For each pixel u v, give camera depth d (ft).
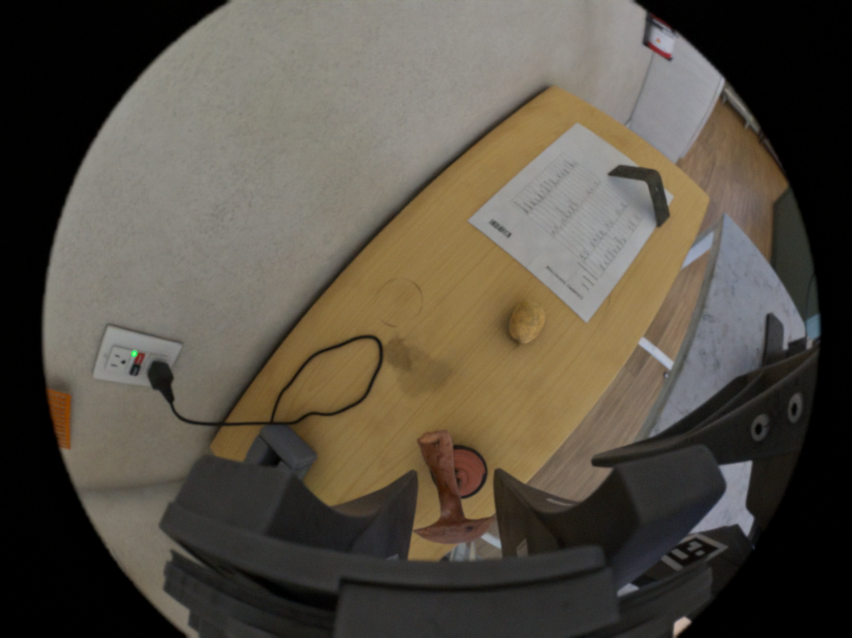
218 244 0.857
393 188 1.393
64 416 0.445
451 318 1.367
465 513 1.215
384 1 0.544
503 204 1.419
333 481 1.320
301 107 0.729
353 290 1.458
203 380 1.194
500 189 1.439
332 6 0.469
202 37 0.283
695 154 4.077
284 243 1.115
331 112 0.826
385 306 1.421
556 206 1.380
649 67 2.698
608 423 3.705
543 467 3.749
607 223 1.328
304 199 1.038
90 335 0.537
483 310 1.353
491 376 1.302
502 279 1.363
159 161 0.486
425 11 0.663
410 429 1.313
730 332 1.097
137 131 0.356
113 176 0.373
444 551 1.193
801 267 2.045
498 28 0.913
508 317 1.332
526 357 1.293
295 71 0.607
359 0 0.496
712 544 0.200
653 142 4.138
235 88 0.514
